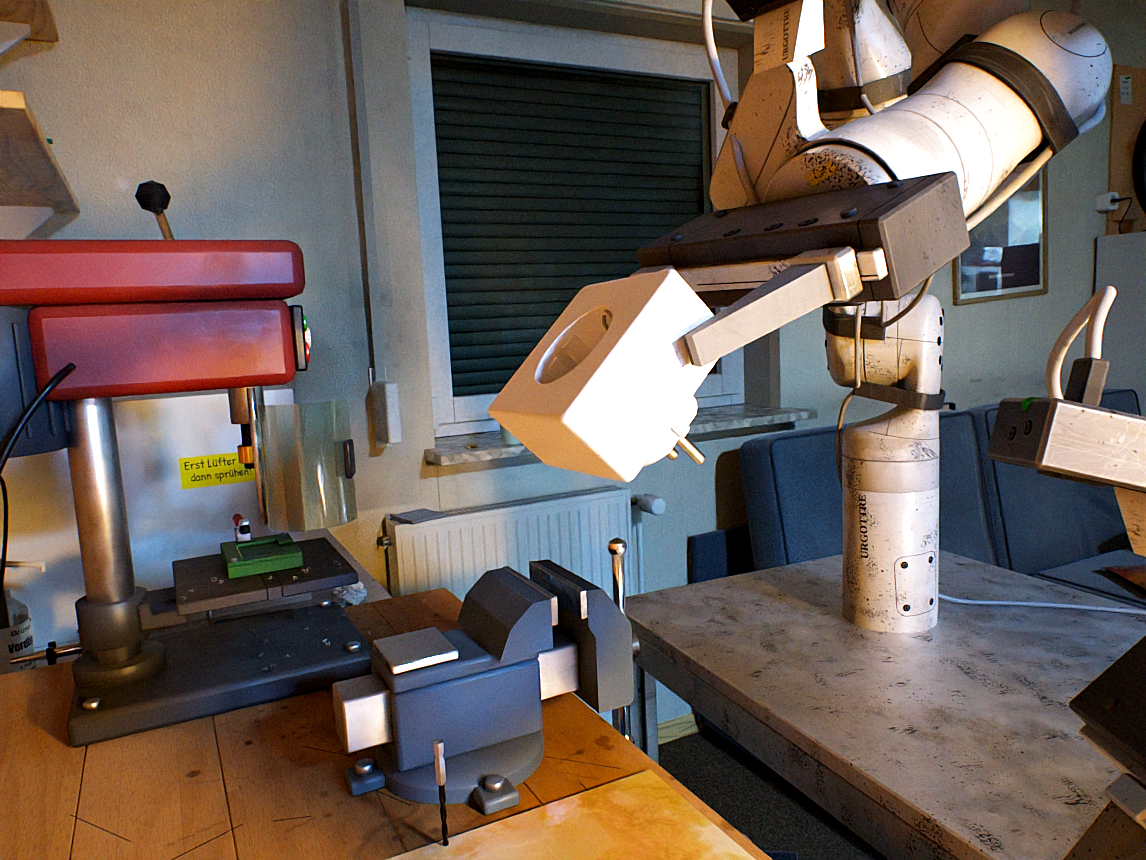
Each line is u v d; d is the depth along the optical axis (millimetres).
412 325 1970
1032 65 413
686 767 2290
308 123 1819
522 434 328
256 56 1759
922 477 792
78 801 639
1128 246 3040
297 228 1830
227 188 1757
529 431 316
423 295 1976
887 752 596
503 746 648
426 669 618
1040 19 431
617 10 2161
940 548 2450
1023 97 409
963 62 424
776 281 306
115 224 1669
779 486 2191
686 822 569
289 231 1823
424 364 1993
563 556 2094
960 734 616
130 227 1682
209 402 1296
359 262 1899
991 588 924
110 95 1644
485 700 640
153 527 1276
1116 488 290
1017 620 828
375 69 1874
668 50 2417
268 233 1803
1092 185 3123
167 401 1268
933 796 540
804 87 379
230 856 559
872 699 677
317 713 762
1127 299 3062
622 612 674
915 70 510
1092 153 3104
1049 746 593
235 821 599
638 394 288
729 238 358
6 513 1025
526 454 1999
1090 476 261
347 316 1898
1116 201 3094
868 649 775
